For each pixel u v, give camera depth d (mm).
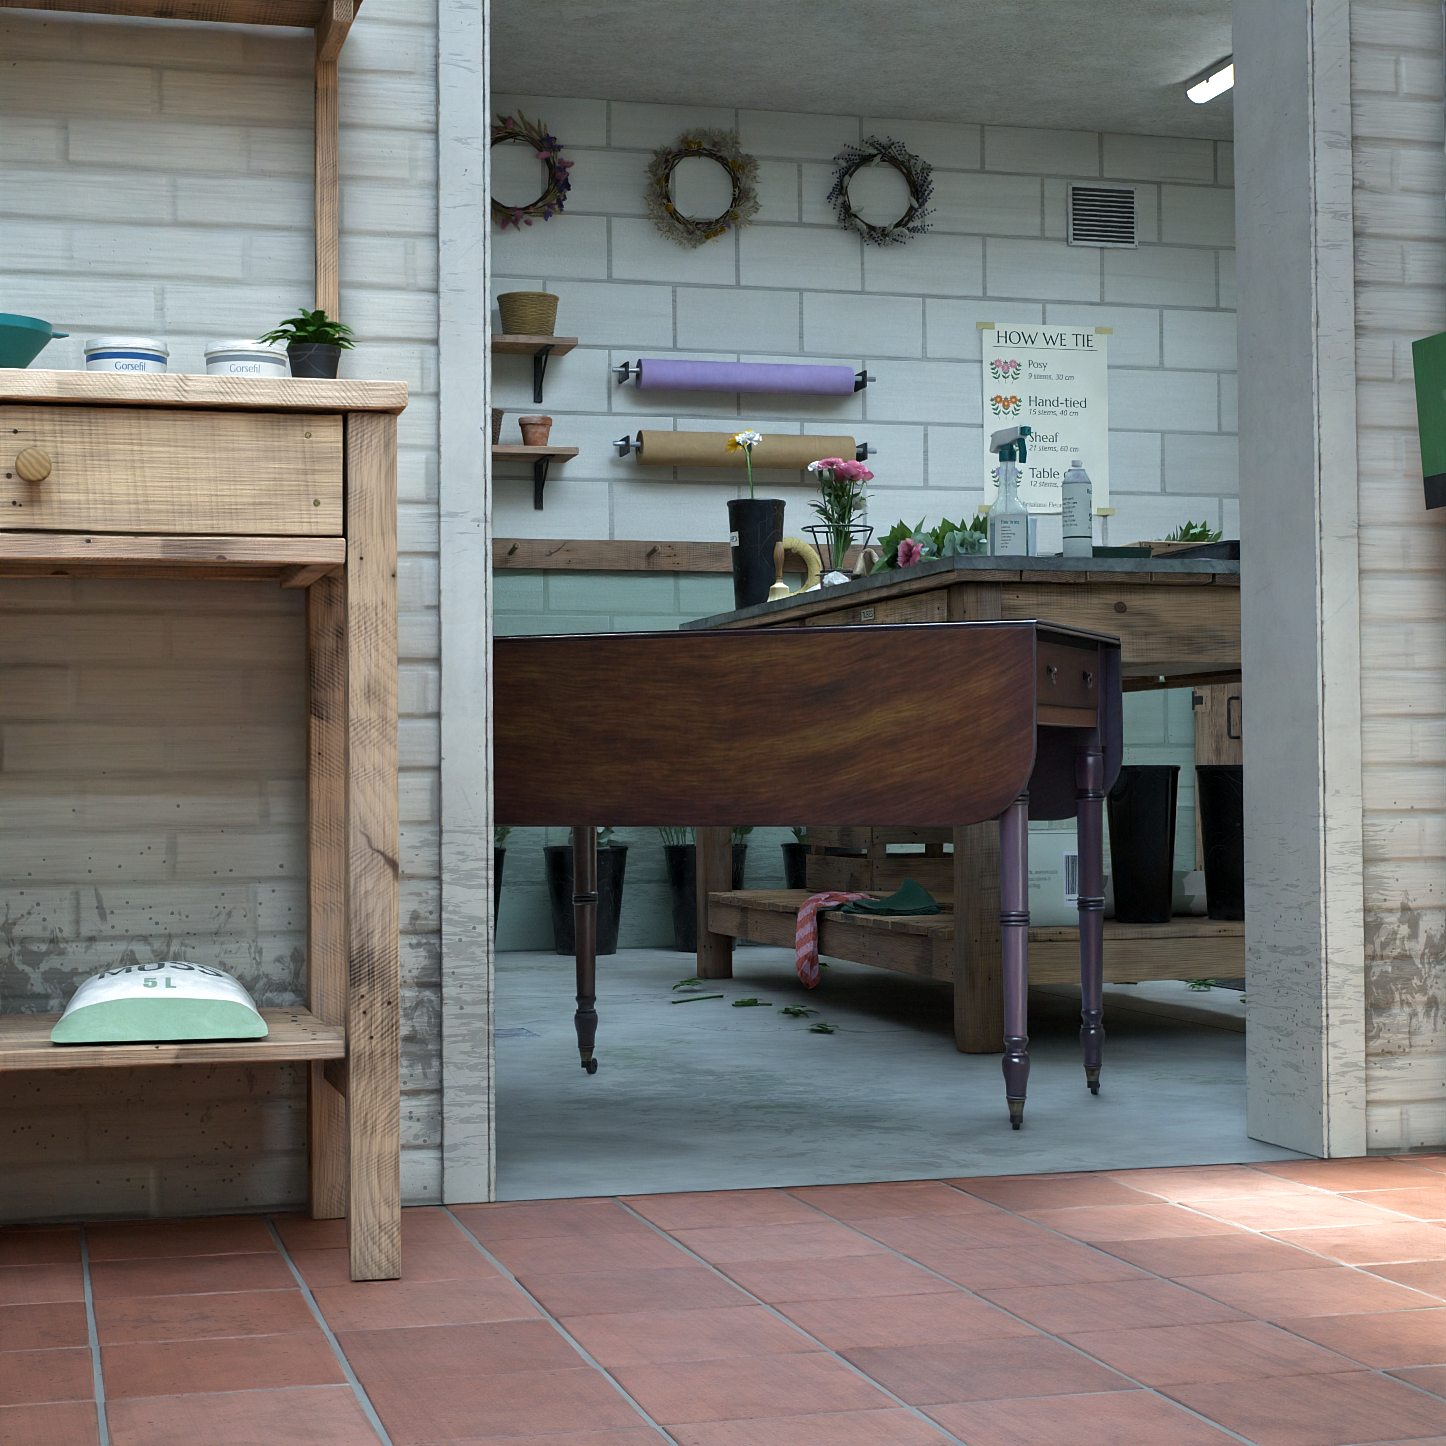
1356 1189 3036
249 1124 2927
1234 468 8120
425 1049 2981
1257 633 3452
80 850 2884
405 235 3005
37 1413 1993
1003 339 7916
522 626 7496
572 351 7560
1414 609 3342
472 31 3019
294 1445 1896
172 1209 2902
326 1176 2878
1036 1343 2219
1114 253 8031
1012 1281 2499
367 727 2534
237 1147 2923
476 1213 2921
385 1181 2526
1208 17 6823
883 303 7822
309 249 2972
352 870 2526
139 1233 2798
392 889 2536
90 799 2890
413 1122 2975
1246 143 3480
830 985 6144
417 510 2998
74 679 2890
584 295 7573
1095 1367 2128
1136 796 4808
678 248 7654
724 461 7555
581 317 7568
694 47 7074
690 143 7620
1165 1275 2521
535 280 7535
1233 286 8137
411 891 2986
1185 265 8095
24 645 2875
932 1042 4785
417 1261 2625
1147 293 8057
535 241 7539
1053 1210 2910
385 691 2540
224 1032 2514
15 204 2885
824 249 7776
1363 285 3339
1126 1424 1939
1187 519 8072
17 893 2865
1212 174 8128
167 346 2926
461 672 2995
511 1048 4733
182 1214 2906
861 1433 1917
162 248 2928
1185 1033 4913
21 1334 2286
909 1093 4005
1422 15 3370
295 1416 1984
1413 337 3356
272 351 2798
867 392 7799
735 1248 2686
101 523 2474
